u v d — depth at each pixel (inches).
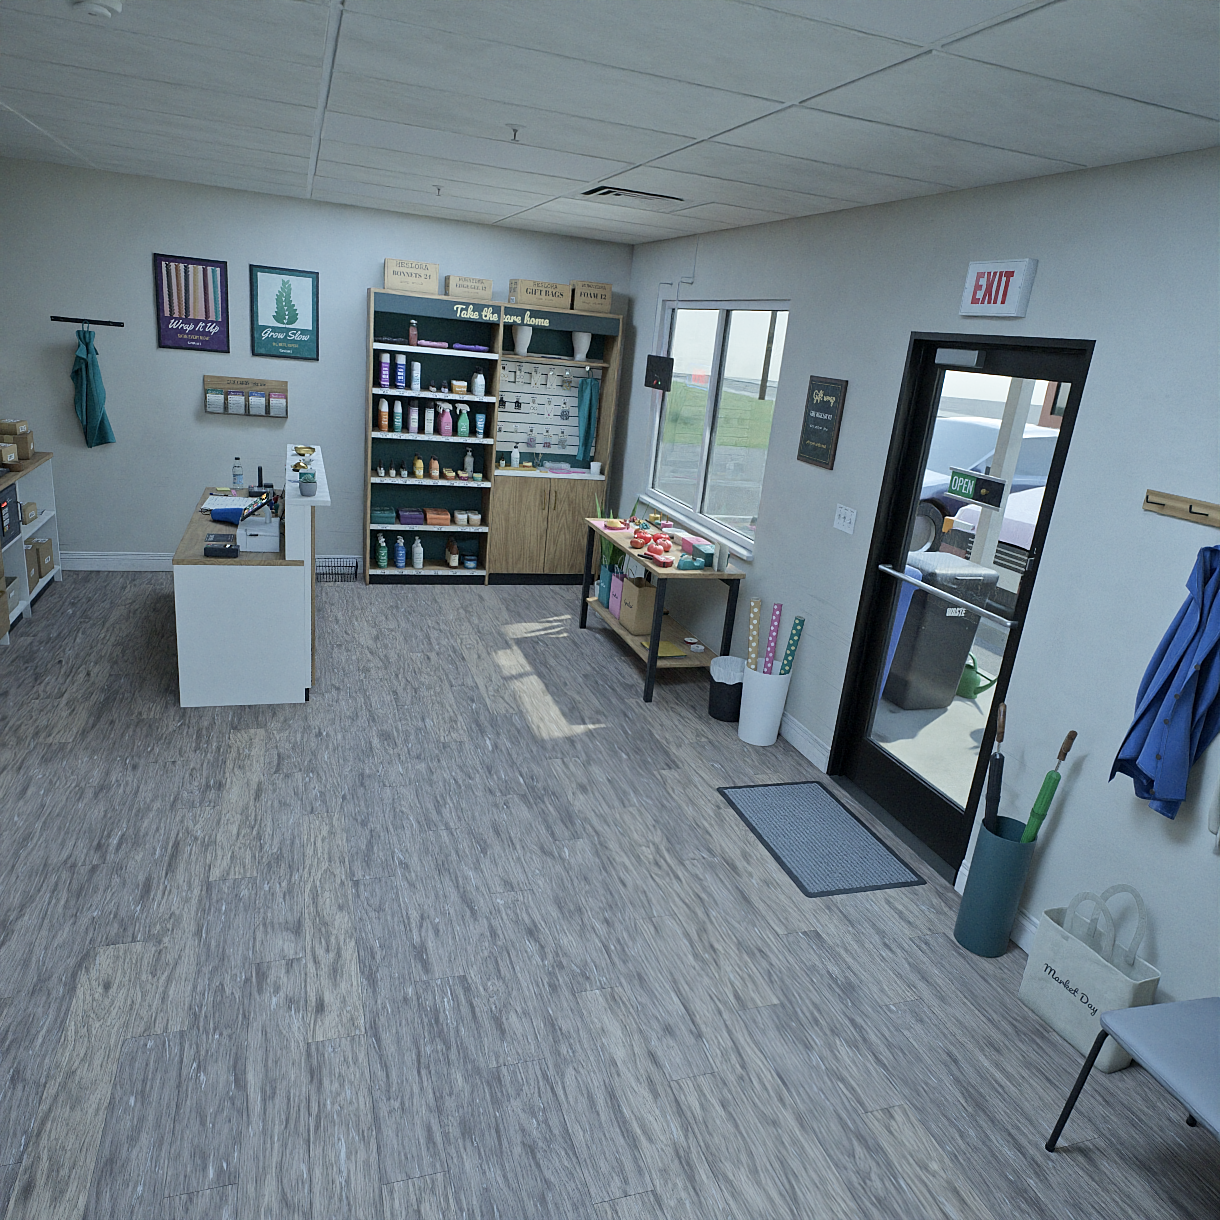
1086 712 114.63
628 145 127.48
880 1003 111.25
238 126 143.54
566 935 117.77
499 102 110.80
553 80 98.11
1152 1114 98.52
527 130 124.52
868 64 82.05
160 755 152.54
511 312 246.92
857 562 161.01
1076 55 74.40
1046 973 110.06
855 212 160.67
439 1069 94.74
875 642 160.76
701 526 223.12
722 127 111.33
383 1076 93.15
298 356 245.08
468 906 121.56
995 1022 110.03
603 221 216.45
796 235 179.52
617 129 118.28
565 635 233.45
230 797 141.98
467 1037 99.35
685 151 127.54
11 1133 82.81
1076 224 115.43
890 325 151.54
